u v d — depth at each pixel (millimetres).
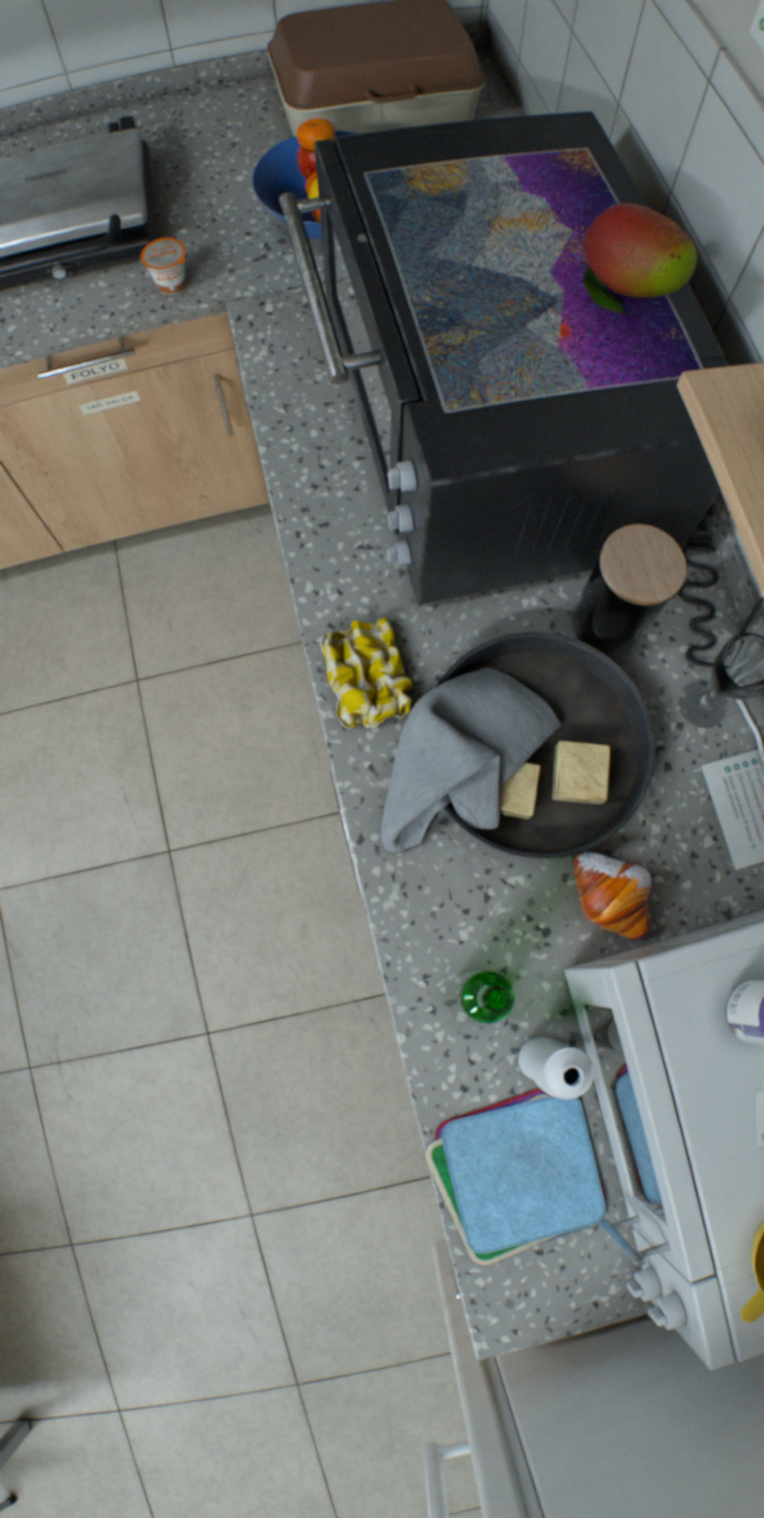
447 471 941
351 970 2055
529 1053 1083
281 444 1337
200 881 2097
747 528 726
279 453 1333
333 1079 2003
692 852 1208
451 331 980
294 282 1406
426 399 962
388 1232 1929
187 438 1822
